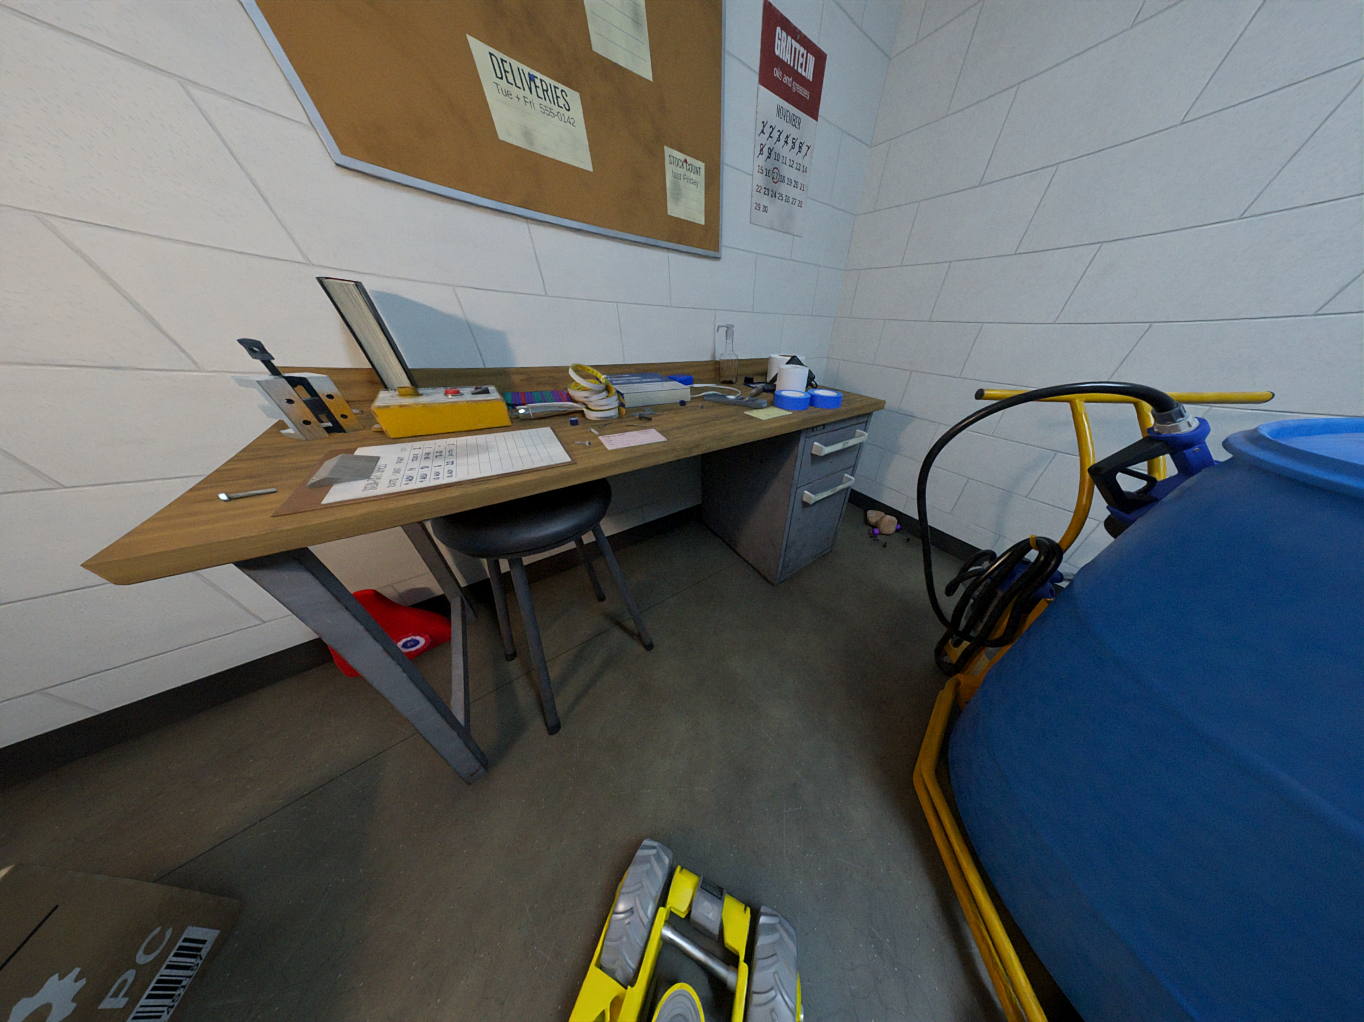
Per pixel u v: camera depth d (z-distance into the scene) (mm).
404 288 774
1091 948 494
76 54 568
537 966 594
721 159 1046
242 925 649
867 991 591
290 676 973
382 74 663
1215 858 374
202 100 608
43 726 808
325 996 590
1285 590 329
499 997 576
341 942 624
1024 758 539
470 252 809
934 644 1147
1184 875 395
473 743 752
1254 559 347
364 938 624
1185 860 392
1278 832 341
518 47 737
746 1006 551
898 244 1407
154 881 699
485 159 759
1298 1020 367
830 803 767
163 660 840
